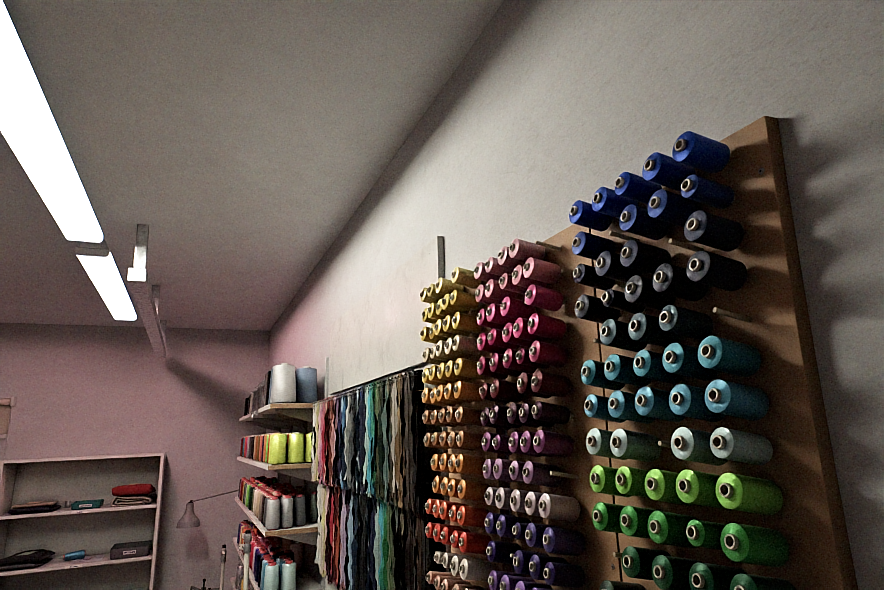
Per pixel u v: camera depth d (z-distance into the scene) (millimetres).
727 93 699
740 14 691
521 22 1174
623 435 712
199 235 2608
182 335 4680
